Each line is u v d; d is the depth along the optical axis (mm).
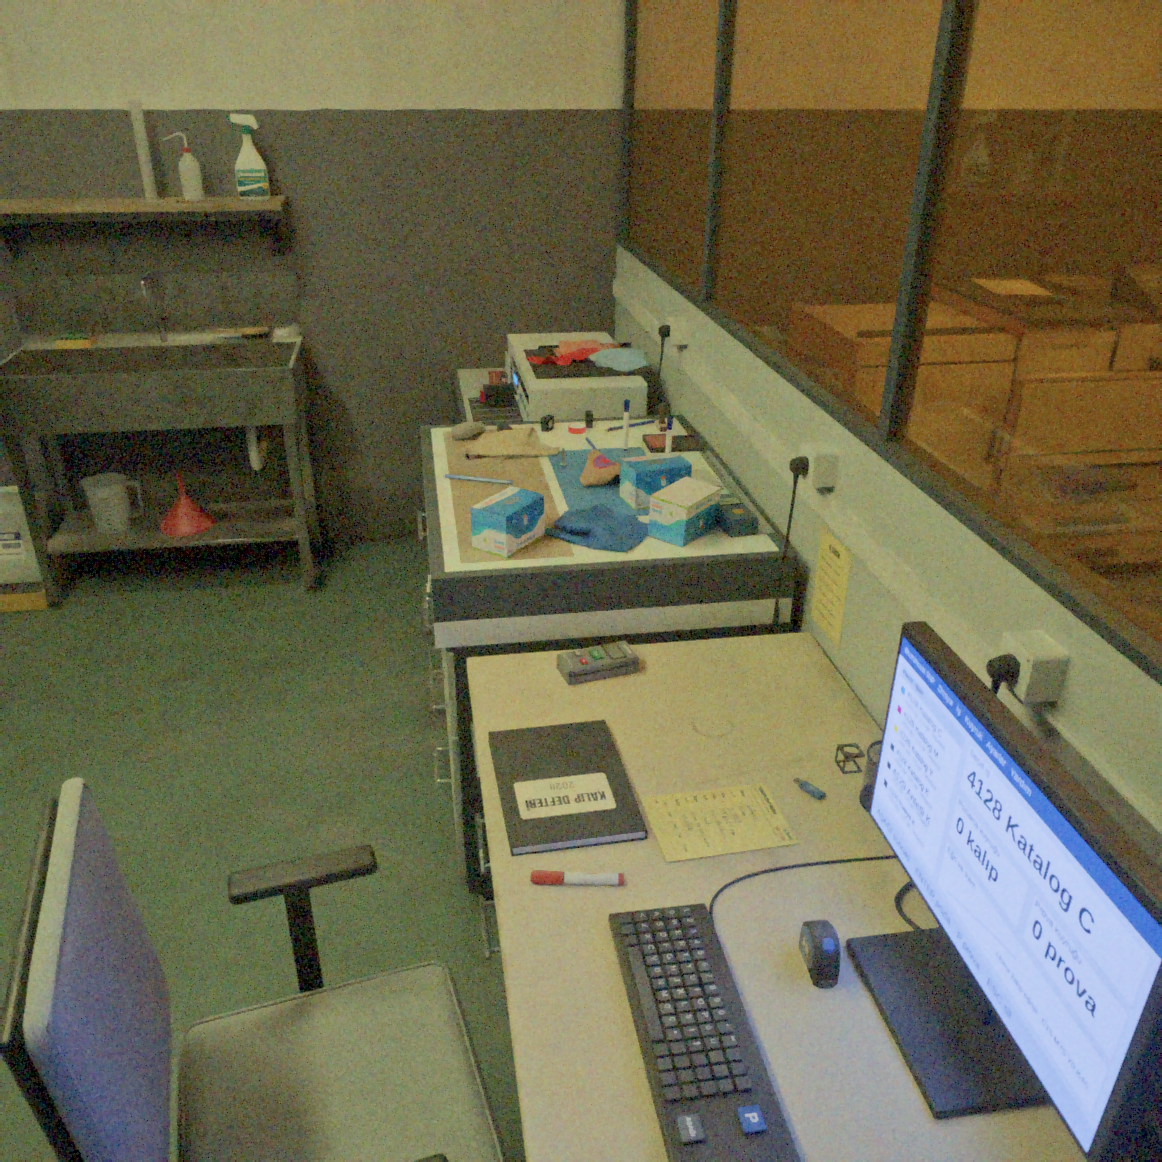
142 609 3740
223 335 3795
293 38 3402
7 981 2229
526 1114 1145
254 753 2967
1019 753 1063
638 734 1794
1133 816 1166
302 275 3752
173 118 3455
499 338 3972
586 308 3971
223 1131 1429
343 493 4165
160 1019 1381
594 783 1643
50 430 3410
